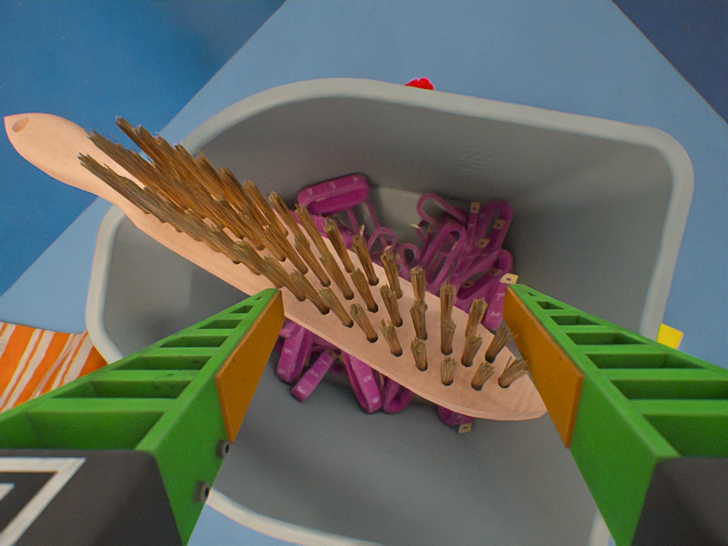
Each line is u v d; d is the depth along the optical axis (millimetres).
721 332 500
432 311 137
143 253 292
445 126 273
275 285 143
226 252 140
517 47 493
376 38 502
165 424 66
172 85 1298
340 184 434
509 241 476
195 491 73
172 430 66
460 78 499
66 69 1313
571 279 334
